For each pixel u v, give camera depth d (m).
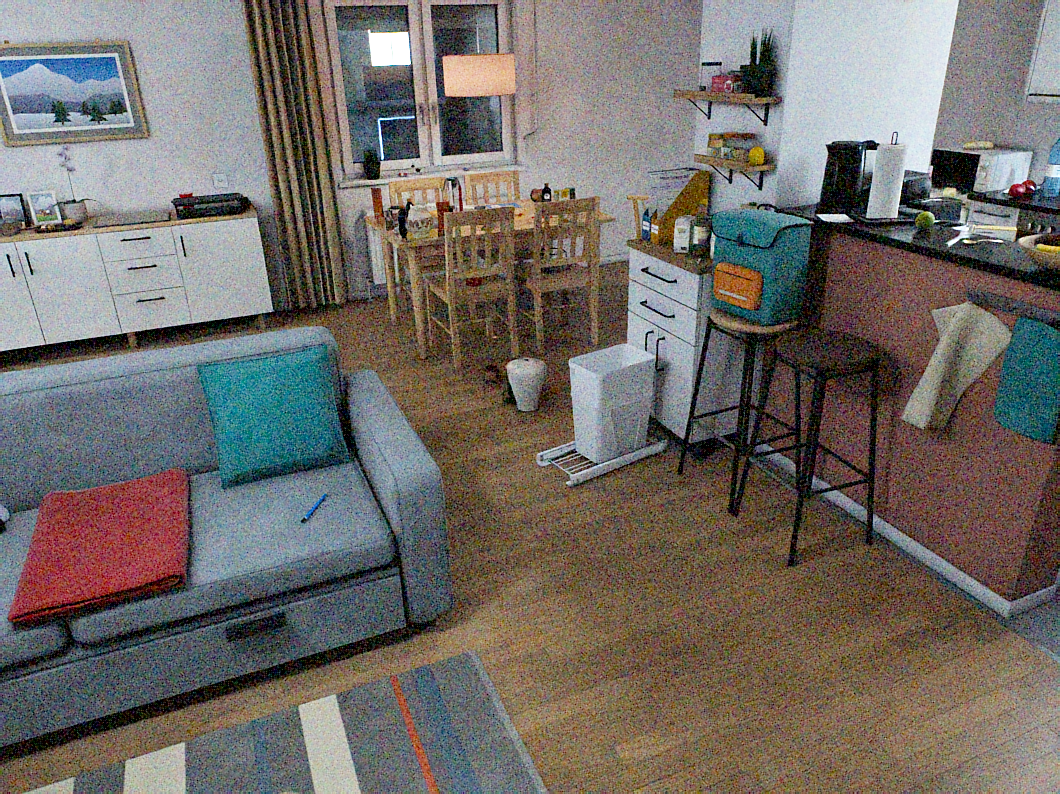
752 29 3.013
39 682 2.012
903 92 3.127
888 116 3.143
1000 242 2.492
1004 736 2.063
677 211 3.398
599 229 4.827
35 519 2.383
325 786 1.980
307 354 2.602
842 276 2.856
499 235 4.513
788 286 2.781
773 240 2.668
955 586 2.628
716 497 3.184
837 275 2.878
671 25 6.051
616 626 2.498
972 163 4.828
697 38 6.178
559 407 4.021
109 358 2.562
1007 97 4.595
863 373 2.850
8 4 4.432
